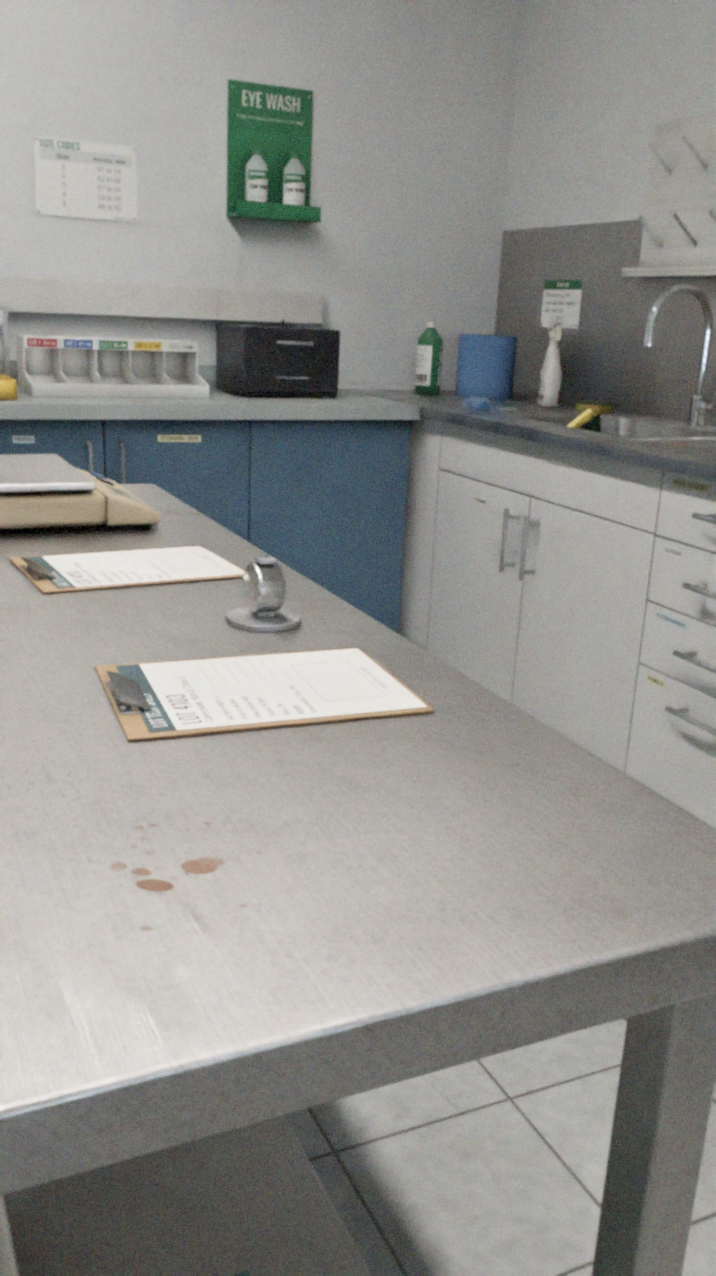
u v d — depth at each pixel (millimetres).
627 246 3192
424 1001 471
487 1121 1632
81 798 646
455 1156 1561
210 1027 447
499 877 578
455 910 543
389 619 3356
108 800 645
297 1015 457
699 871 594
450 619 3175
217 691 826
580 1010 512
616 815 657
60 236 3184
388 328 3703
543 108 3515
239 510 3046
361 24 3376
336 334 3207
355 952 504
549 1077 1733
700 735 2257
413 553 3352
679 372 3038
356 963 495
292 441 3055
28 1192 1151
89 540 1336
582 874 585
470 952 508
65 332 3266
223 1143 1231
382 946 510
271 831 616
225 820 627
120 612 1035
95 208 3198
